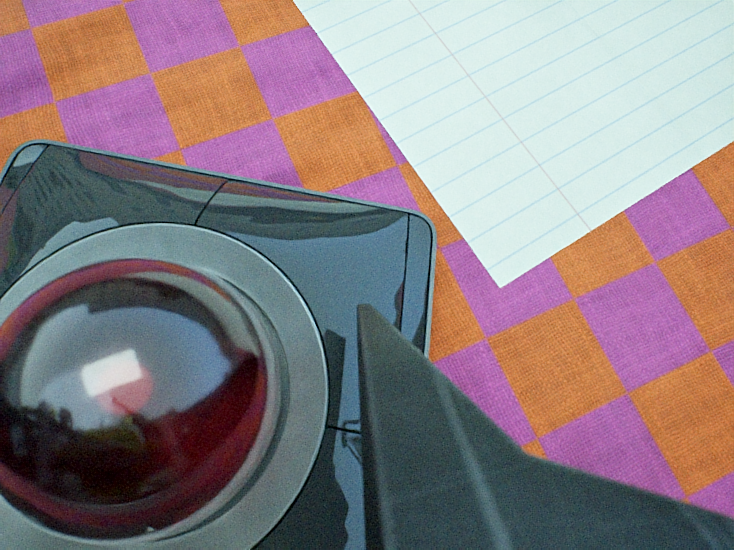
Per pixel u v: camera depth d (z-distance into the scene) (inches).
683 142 5.77
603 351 4.98
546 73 5.91
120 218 3.98
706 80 6.05
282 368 4.07
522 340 4.96
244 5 5.90
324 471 3.60
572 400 4.82
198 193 4.30
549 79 5.89
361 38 5.87
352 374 3.85
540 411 4.77
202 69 5.61
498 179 5.45
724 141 5.81
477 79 5.82
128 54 5.59
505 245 5.23
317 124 5.51
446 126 5.60
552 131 5.68
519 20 6.12
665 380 4.94
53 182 4.34
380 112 5.59
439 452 2.21
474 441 2.28
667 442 4.77
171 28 5.74
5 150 5.15
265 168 5.30
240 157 5.32
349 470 3.70
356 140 5.48
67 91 5.40
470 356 4.87
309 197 4.64
